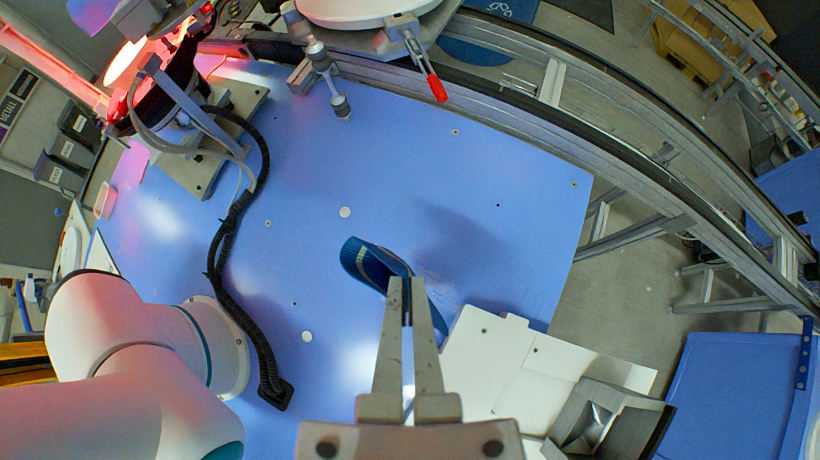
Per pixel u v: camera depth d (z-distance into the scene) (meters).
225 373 0.427
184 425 0.176
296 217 0.566
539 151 0.579
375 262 0.220
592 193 1.394
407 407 0.463
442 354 0.433
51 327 0.145
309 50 0.397
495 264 0.525
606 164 0.524
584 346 1.195
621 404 0.260
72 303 0.172
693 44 1.318
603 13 1.813
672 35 1.415
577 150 0.540
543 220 0.541
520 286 0.512
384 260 0.170
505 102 0.523
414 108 0.617
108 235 0.587
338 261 0.539
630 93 0.548
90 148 1.731
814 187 0.567
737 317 1.081
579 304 1.253
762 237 0.971
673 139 0.573
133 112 0.273
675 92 1.582
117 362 0.173
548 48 0.579
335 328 0.507
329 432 0.066
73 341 0.147
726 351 0.702
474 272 0.523
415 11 0.450
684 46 1.408
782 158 0.958
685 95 1.578
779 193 0.851
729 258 0.475
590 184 0.556
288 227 0.561
